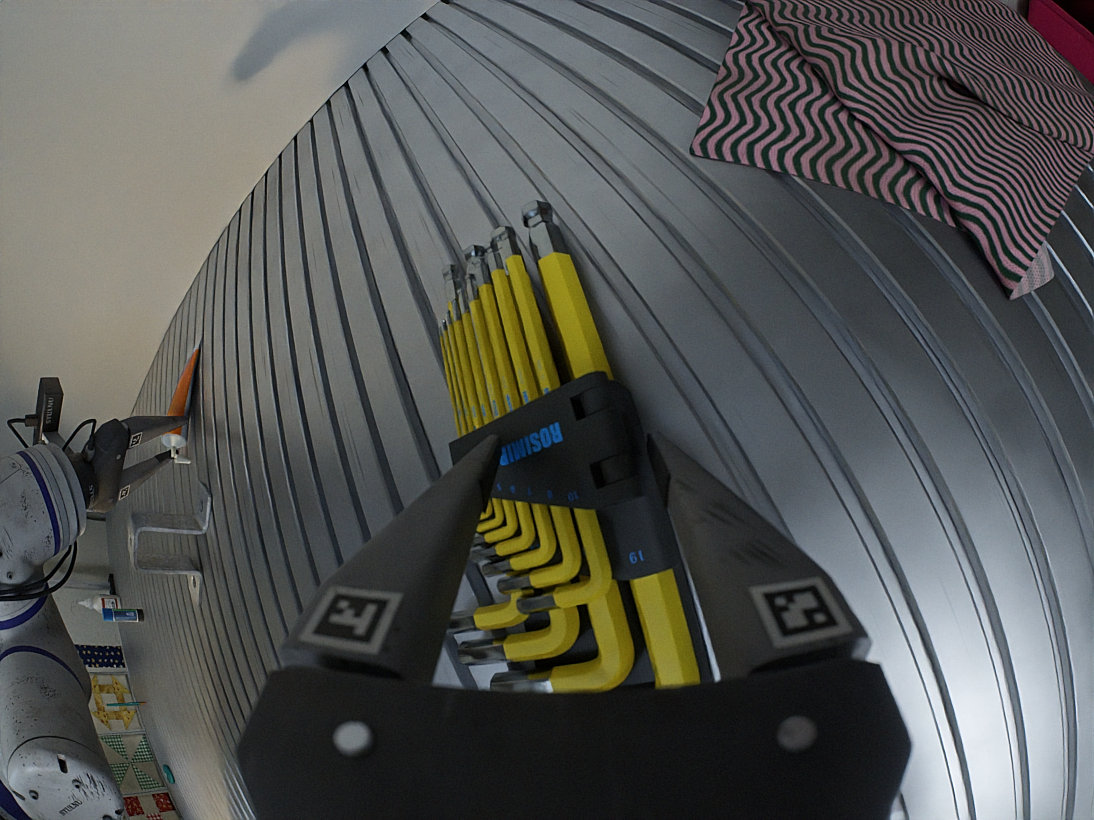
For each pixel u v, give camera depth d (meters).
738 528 0.109
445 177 0.307
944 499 0.141
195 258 0.571
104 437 0.294
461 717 0.056
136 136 0.346
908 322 0.163
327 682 0.060
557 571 0.177
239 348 0.426
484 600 0.233
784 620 0.075
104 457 0.290
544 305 0.248
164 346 0.632
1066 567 0.091
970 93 0.129
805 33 0.172
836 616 0.072
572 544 0.177
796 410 0.185
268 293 0.413
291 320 0.373
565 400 0.184
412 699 0.059
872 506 0.152
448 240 0.305
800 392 0.176
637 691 0.061
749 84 0.206
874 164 0.166
